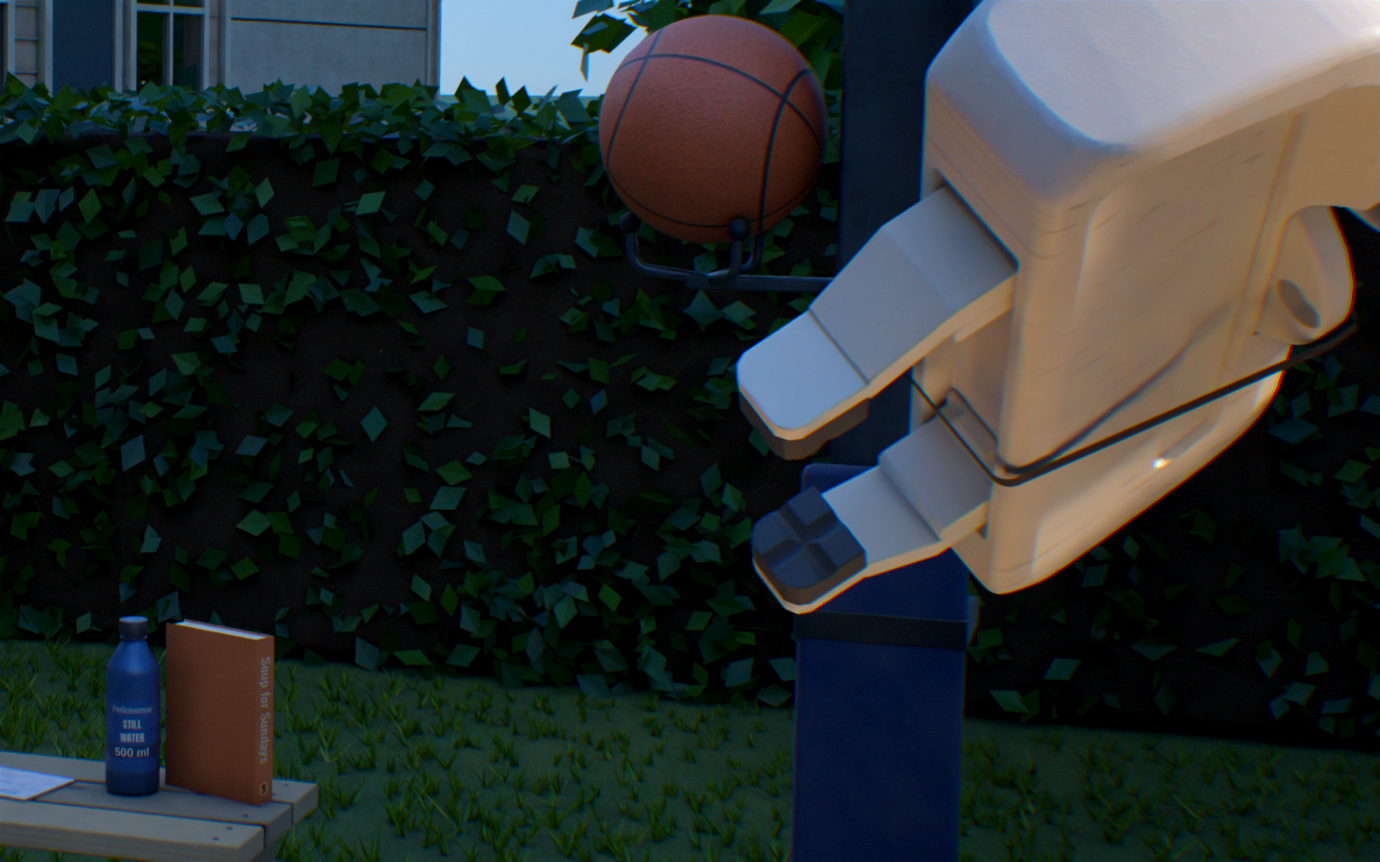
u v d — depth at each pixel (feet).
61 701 18.642
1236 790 16.666
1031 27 1.488
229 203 20.089
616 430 19.177
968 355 1.816
